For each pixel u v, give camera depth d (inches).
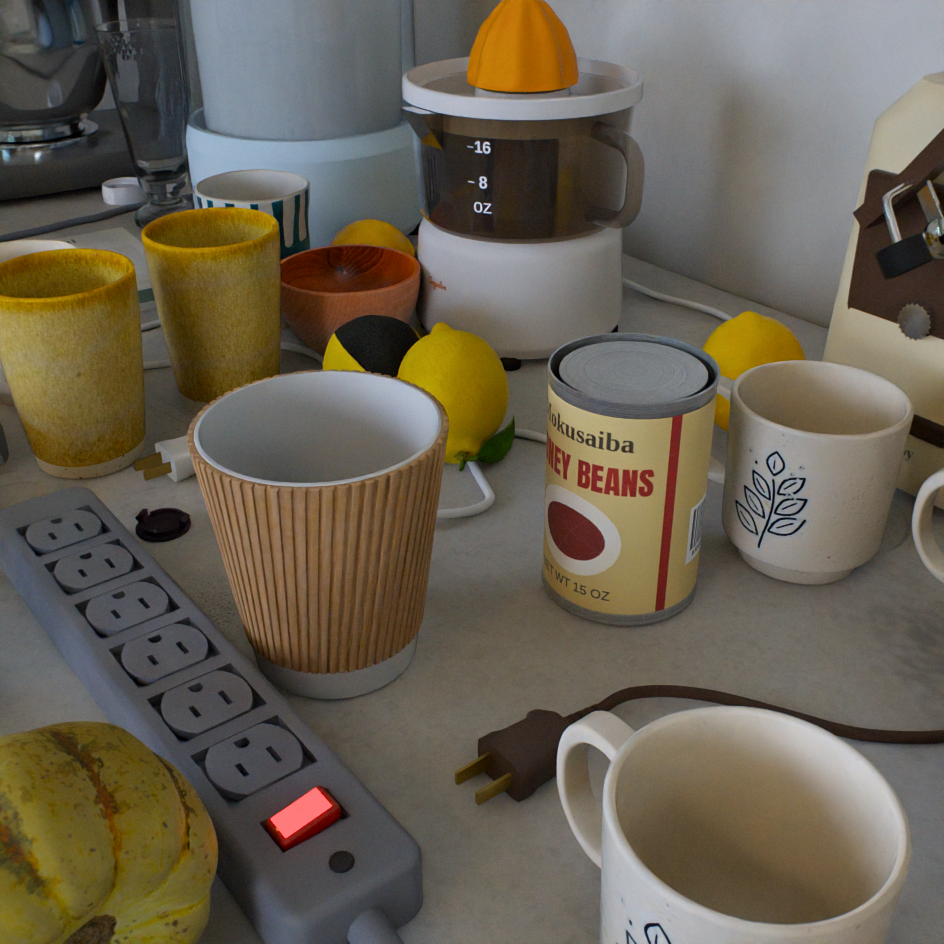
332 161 35.36
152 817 12.70
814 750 13.29
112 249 38.05
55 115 43.54
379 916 14.21
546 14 27.88
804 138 32.09
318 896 13.94
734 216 34.96
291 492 16.16
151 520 23.50
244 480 16.36
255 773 15.72
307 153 35.14
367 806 15.21
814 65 31.12
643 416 18.40
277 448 19.71
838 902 13.56
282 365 30.40
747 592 21.33
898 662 19.53
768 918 14.37
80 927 12.58
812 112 31.62
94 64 43.47
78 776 12.61
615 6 36.27
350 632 17.95
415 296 29.97
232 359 26.87
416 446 19.16
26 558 20.41
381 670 18.81
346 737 18.06
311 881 14.14
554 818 16.56
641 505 19.20
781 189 33.24
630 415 18.41
